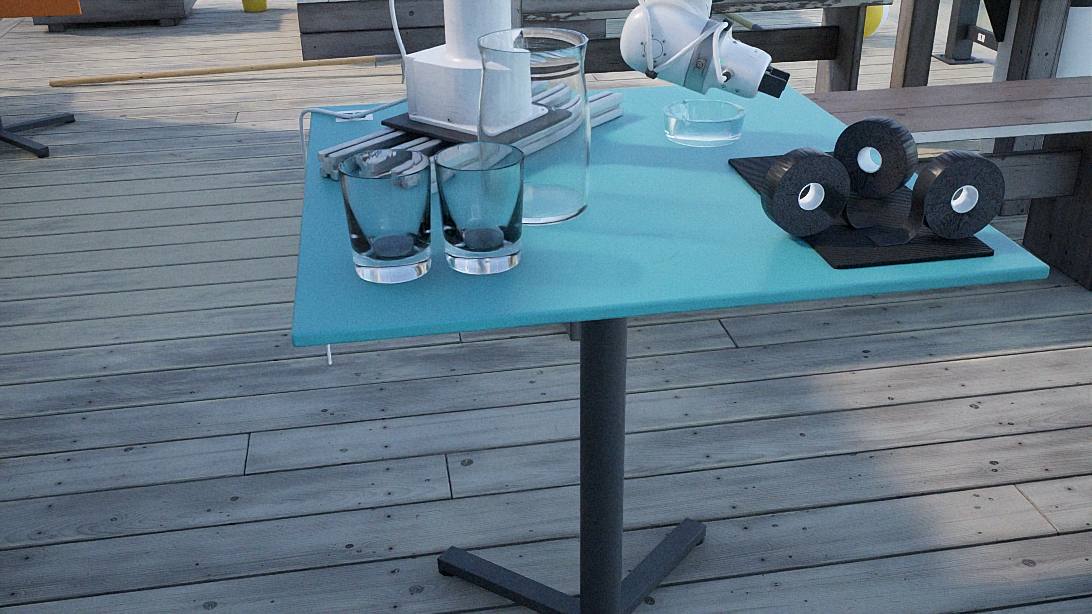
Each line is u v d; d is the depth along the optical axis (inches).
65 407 86.77
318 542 71.02
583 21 194.69
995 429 81.99
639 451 80.02
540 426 83.19
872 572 67.64
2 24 222.89
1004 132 92.73
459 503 74.59
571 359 92.67
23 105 167.30
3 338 97.57
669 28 44.65
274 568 68.75
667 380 89.20
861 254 40.06
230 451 80.79
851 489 75.40
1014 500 74.02
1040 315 98.74
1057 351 92.65
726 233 42.47
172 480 77.58
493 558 69.34
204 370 91.86
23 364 93.18
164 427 83.84
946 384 87.97
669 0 46.35
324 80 178.46
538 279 38.87
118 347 95.71
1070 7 118.06
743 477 76.85
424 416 84.72
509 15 49.96
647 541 70.65
